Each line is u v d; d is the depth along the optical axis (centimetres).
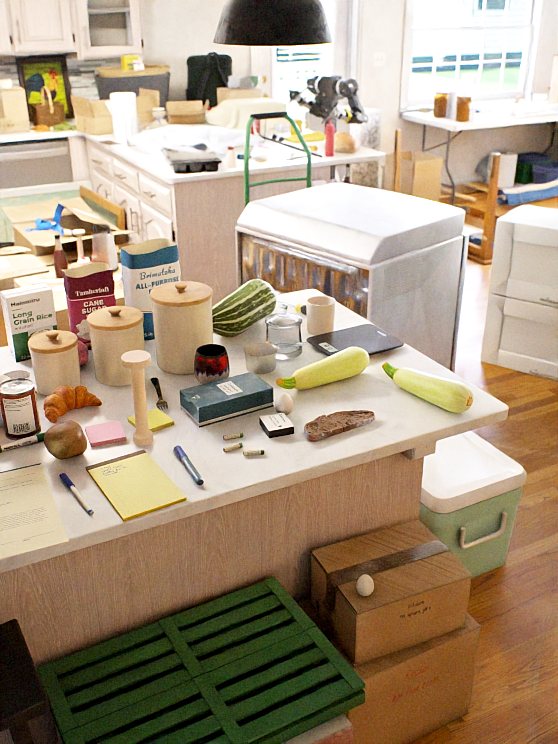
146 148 454.5
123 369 191.4
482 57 743.3
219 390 181.0
